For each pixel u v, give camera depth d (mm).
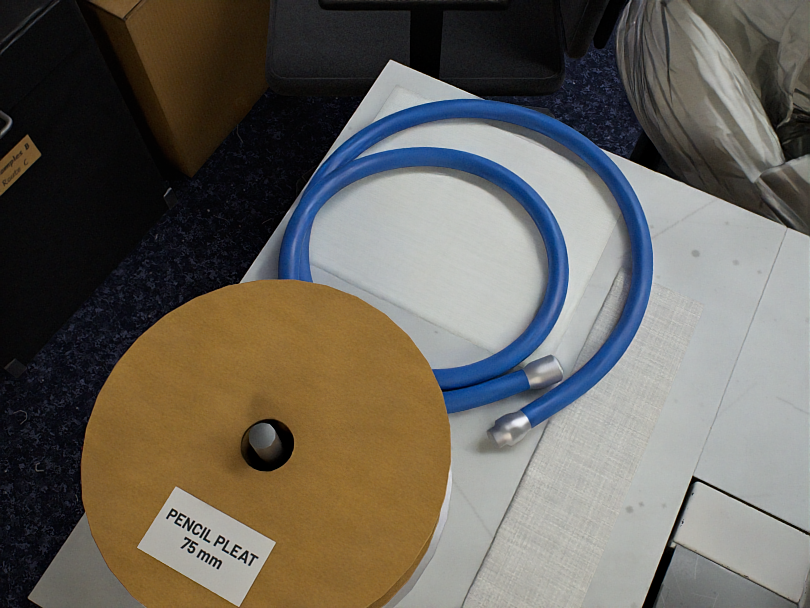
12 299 1315
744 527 597
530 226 702
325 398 494
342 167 694
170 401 493
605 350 638
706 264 688
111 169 1357
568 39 1133
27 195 1217
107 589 581
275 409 491
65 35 1100
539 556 590
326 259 687
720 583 582
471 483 613
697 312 669
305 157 1643
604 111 1694
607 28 1107
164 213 1573
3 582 1313
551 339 659
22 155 1164
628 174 724
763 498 610
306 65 1162
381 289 676
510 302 672
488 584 582
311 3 1194
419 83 763
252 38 1559
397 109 750
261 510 467
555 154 731
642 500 609
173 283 1529
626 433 628
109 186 1377
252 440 462
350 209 707
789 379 648
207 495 470
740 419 634
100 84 1226
